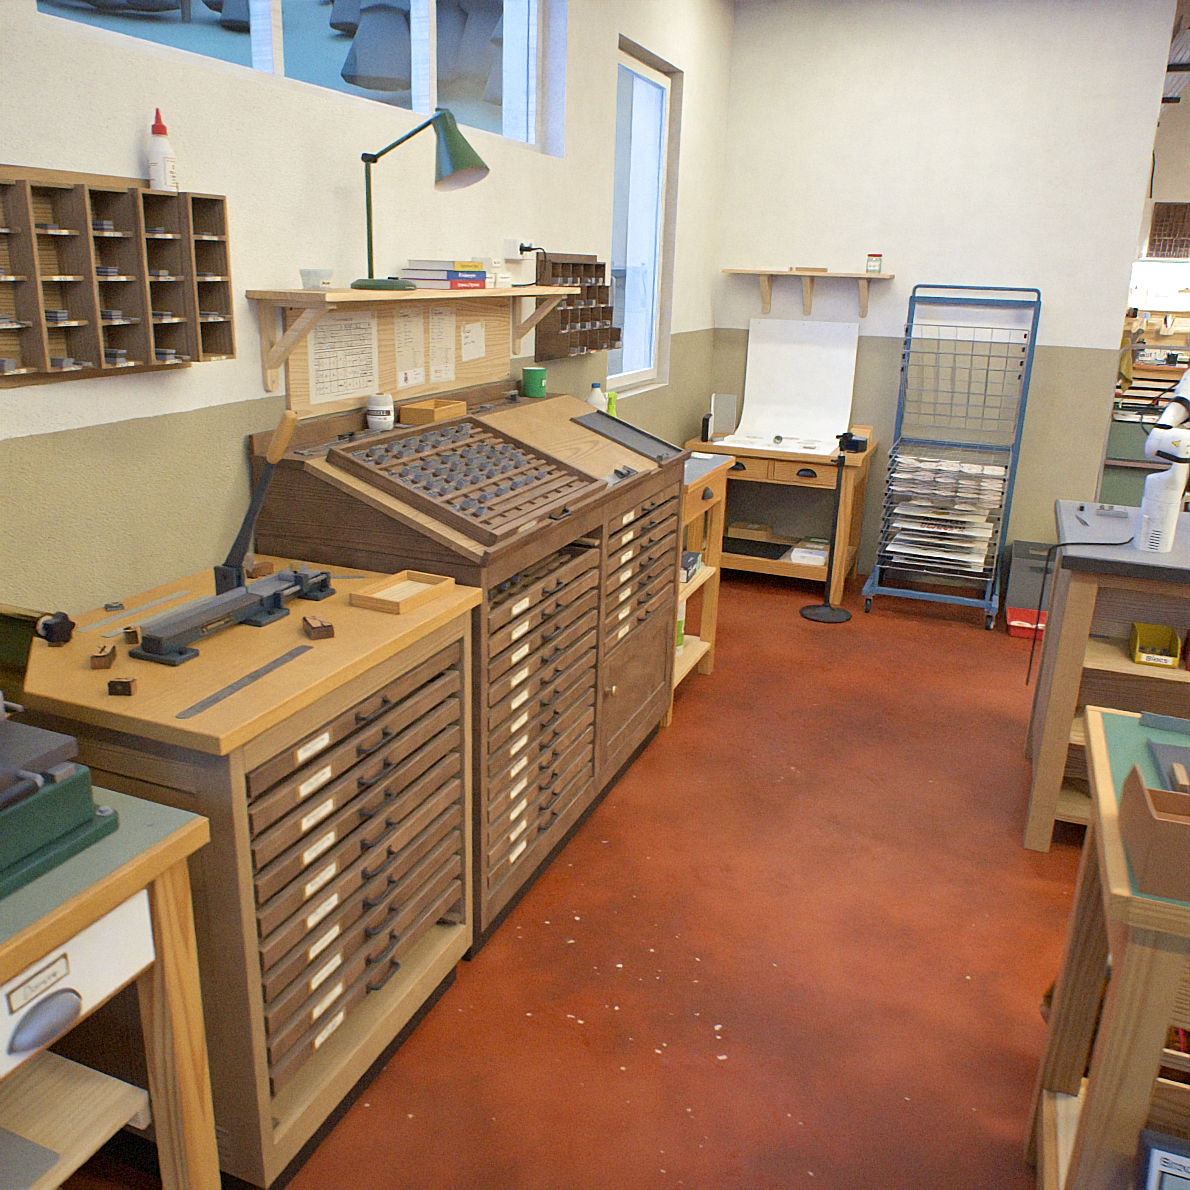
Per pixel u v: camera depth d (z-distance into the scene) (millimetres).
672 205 4884
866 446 5144
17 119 1693
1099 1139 1362
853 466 5060
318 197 2439
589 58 3738
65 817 1282
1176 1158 1217
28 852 1236
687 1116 2054
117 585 2034
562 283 3679
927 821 3198
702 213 5261
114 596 2030
